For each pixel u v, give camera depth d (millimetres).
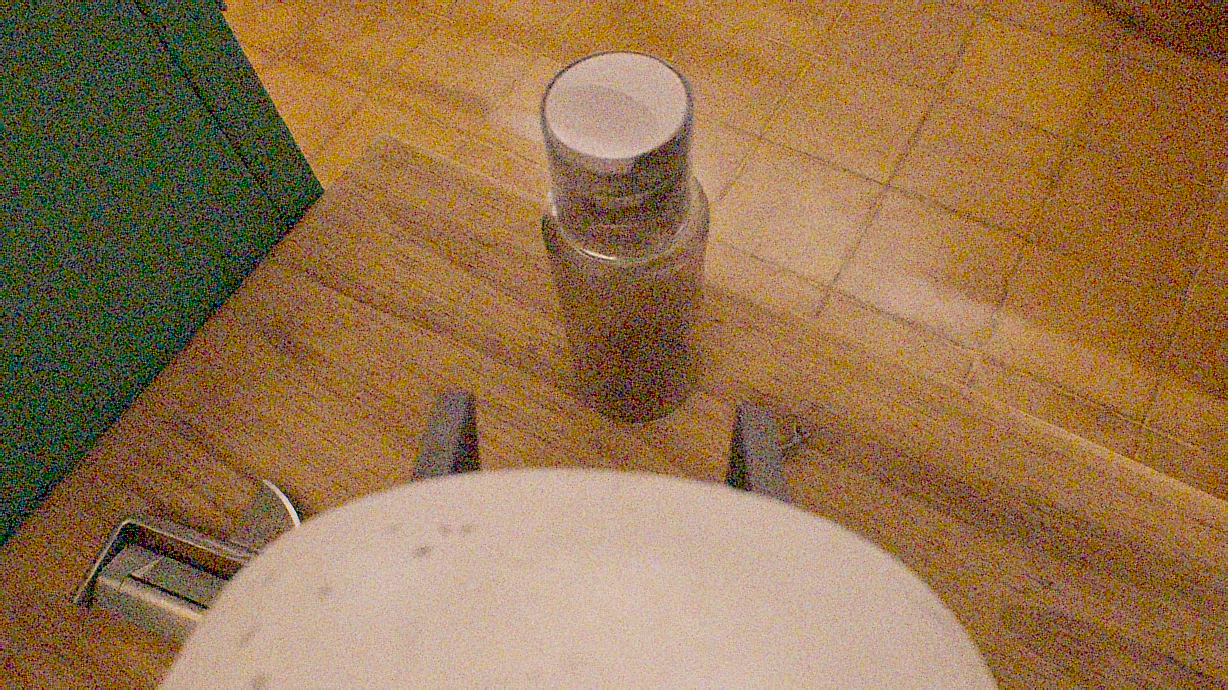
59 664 198
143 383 238
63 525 215
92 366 220
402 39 1383
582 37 1352
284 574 64
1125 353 1013
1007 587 190
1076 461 203
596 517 62
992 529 197
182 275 233
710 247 1135
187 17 200
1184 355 1006
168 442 225
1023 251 1094
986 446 207
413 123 1289
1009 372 1013
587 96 139
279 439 223
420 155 268
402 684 51
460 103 1302
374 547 62
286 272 249
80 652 199
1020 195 1137
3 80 170
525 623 53
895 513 200
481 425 220
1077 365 1010
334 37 1398
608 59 143
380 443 220
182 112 210
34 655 200
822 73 1274
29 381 205
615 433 216
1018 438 207
